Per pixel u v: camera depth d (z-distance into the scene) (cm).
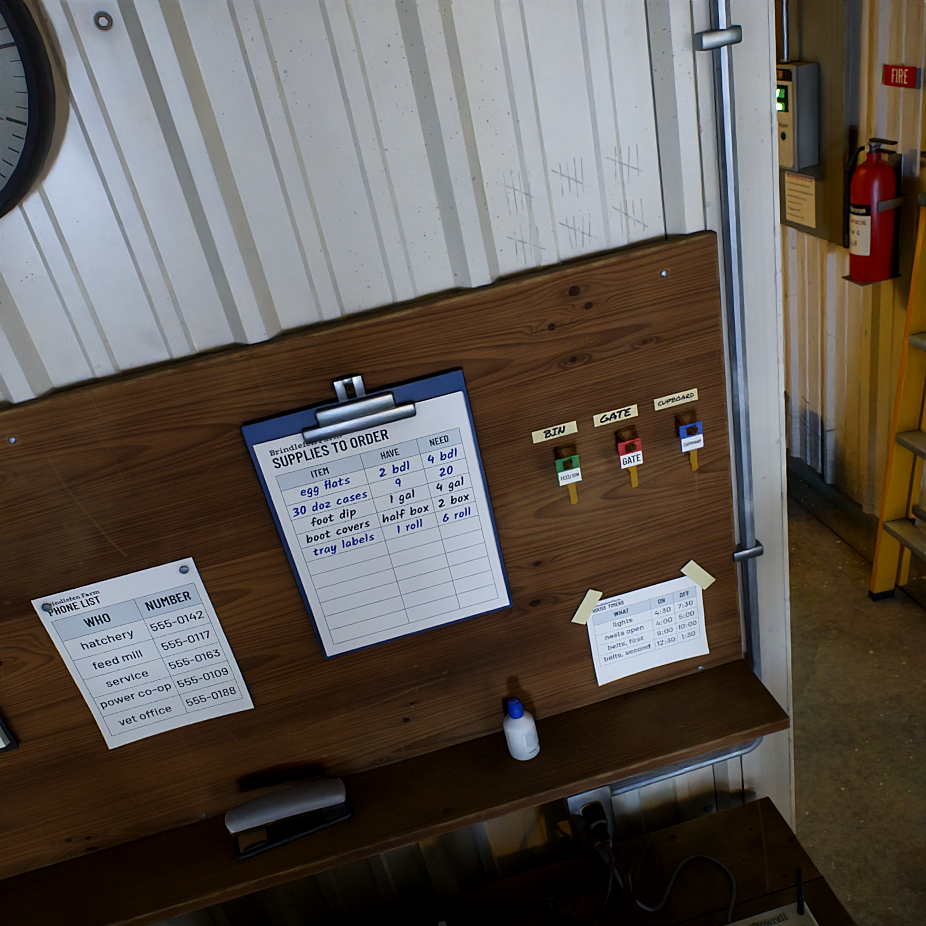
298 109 81.9
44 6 74.1
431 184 87.3
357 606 101.2
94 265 84.3
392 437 92.9
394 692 110.1
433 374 92.3
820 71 255.1
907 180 238.3
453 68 81.5
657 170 91.3
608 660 114.6
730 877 120.9
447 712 113.3
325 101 82.1
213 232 83.4
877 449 288.1
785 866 121.2
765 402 103.7
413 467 95.0
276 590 100.1
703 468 104.5
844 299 281.8
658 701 115.8
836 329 291.7
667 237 94.6
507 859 133.7
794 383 326.7
